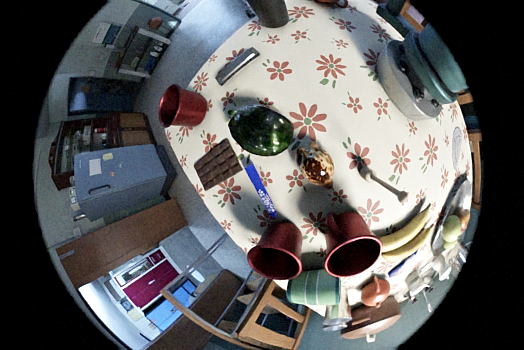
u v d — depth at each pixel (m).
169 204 1.525
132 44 0.767
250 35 0.176
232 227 0.280
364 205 0.167
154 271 1.932
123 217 0.943
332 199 0.188
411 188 0.120
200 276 2.065
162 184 1.384
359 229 0.125
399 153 0.126
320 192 0.194
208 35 0.972
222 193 0.270
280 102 0.191
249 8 0.595
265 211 0.239
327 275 0.168
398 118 0.116
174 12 0.996
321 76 0.156
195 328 0.557
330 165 0.152
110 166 0.719
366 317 0.103
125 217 0.968
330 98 0.160
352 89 0.142
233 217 0.272
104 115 1.366
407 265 0.113
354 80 0.136
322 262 0.212
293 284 0.188
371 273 0.165
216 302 1.029
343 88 0.148
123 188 0.792
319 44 0.139
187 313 0.368
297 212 0.215
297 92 0.178
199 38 1.025
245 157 0.233
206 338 0.481
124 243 0.740
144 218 1.120
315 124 0.179
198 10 0.913
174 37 1.205
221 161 0.251
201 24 0.966
